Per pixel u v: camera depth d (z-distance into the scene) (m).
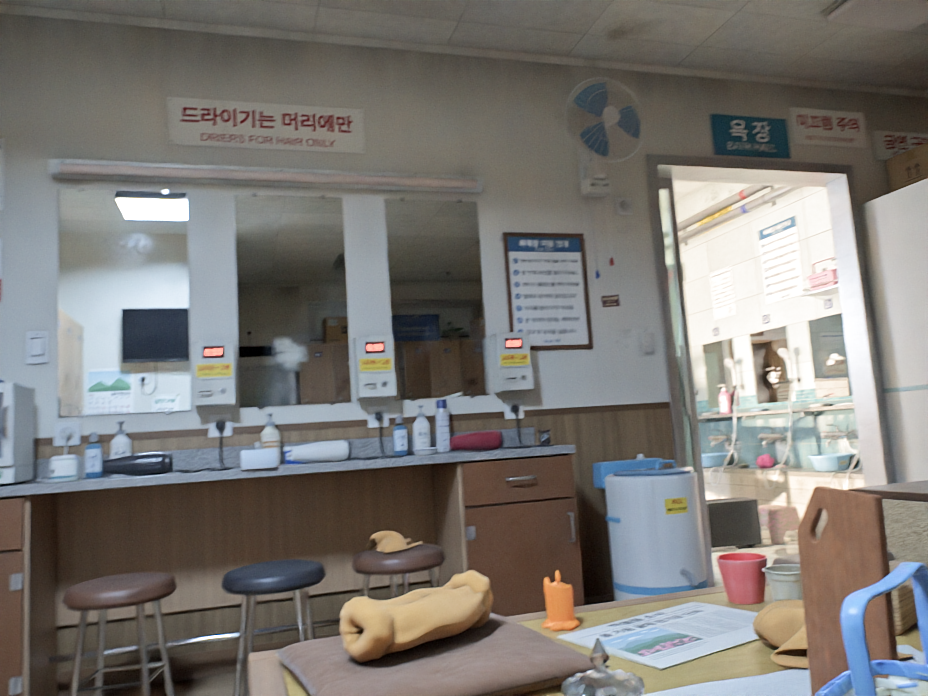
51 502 2.624
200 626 2.792
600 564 3.287
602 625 1.519
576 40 3.454
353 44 3.282
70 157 2.886
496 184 3.394
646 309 3.531
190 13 3.042
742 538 4.722
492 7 3.142
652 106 3.698
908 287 3.698
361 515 3.000
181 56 3.062
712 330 6.623
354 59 3.278
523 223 3.407
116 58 2.986
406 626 1.210
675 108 3.736
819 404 5.293
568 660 1.191
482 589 1.361
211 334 2.948
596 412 3.379
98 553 2.711
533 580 2.767
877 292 3.877
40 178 2.845
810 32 3.522
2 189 2.800
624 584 2.945
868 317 3.894
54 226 2.836
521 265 3.367
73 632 2.670
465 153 3.371
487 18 3.223
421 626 1.220
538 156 3.476
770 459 5.706
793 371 5.672
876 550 0.875
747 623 1.457
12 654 2.263
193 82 3.062
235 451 2.903
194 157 3.022
